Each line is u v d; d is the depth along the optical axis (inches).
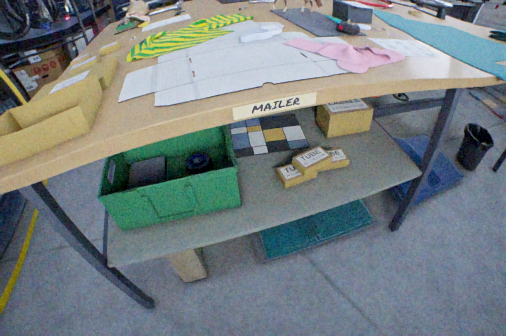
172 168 37.48
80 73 21.91
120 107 17.60
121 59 26.08
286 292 40.74
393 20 36.54
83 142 14.98
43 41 82.14
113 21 202.77
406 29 32.44
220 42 25.41
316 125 43.40
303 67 19.88
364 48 21.83
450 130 69.24
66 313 35.71
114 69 22.92
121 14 201.22
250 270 43.79
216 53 23.03
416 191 38.39
